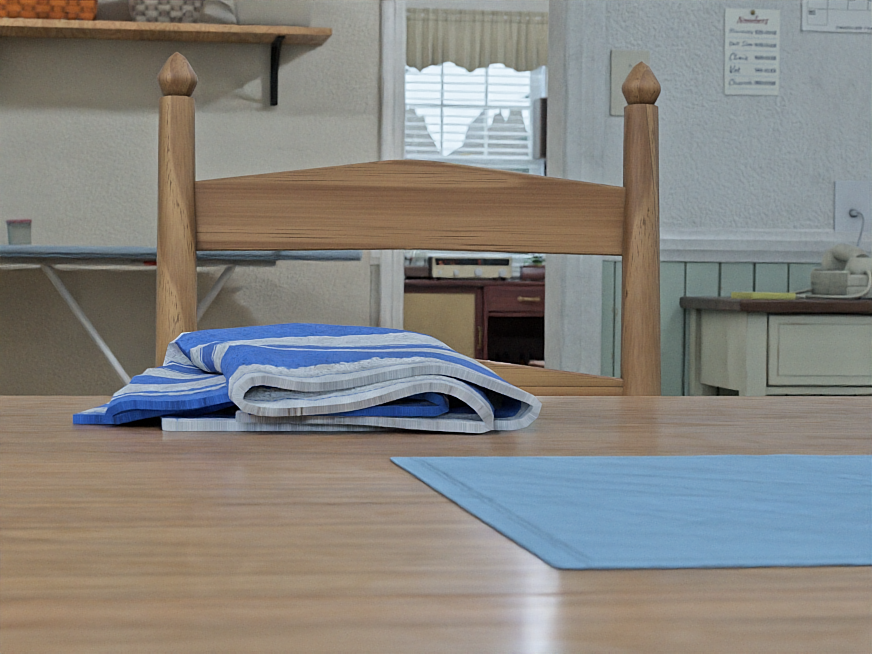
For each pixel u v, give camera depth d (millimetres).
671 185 3602
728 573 459
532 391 1488
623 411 1000
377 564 468
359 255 5792
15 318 5924
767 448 794
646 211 1498
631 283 1495
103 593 422
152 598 416
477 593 427
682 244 3595
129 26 5676
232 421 851
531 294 10504
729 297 3474
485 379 861
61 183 5934
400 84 6071
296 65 6031
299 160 6040
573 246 1504
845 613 406
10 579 439
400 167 1491
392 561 473
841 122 3647
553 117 3636
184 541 504
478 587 435
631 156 1504
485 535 521
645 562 469
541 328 10969
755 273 3632
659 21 3590
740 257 3619
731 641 374
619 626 389
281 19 5790
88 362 5960
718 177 3615
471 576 451
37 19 5637
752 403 1073
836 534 524
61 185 5934
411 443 800
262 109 6019
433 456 744
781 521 550
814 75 3637
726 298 3335
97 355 5963
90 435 822
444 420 847
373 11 6062
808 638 378
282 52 6024
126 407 863
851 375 3301
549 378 1489
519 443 805
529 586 437
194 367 998
